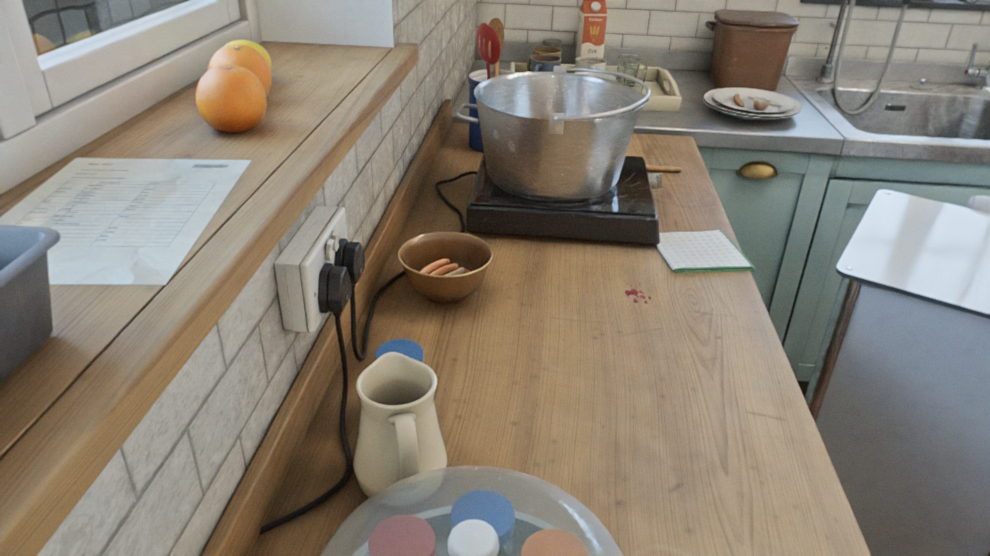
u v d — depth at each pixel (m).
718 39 2.134
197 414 0.599
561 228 1.251
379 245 1.131
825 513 0.754
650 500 0.763
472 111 1.614
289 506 0.743
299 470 0.787
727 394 0.919
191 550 0.606
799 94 2.132
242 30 1.142
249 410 0.708
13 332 0.429
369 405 0.690
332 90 0.979
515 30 2.344
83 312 0.499
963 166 1.848
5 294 0.415
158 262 0.561
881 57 2.276
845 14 2.224
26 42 0.699
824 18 2.236
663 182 1.520
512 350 0.988
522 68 2.210
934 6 2.178
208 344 0.610
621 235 1.247
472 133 1.639
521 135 1.189
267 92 0.907
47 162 0.723
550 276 1.166
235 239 0.598
